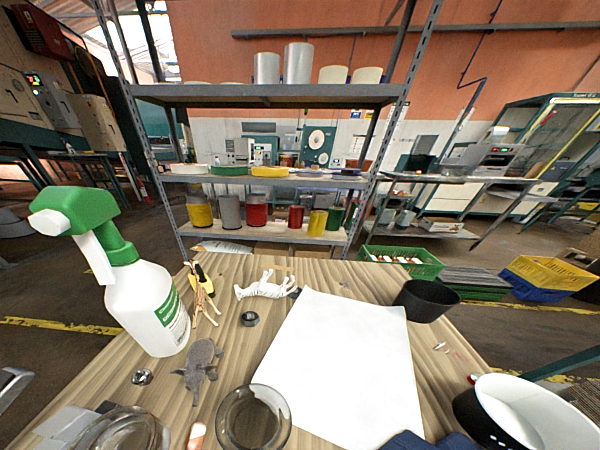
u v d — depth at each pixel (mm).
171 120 1383
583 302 1750
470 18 2679
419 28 2727
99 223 159
